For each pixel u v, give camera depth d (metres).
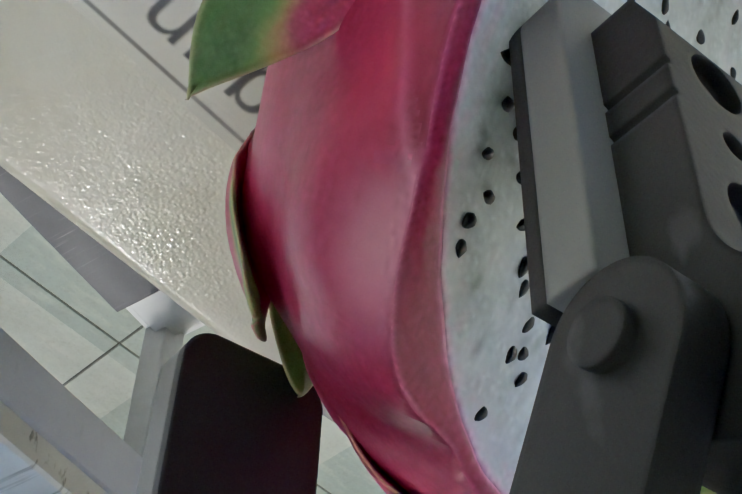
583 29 0.096
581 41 0.094
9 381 0.399
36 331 1.521
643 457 0.061
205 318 0.204
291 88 0.111
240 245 0.114
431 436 0.104
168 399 0.135
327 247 0.098
